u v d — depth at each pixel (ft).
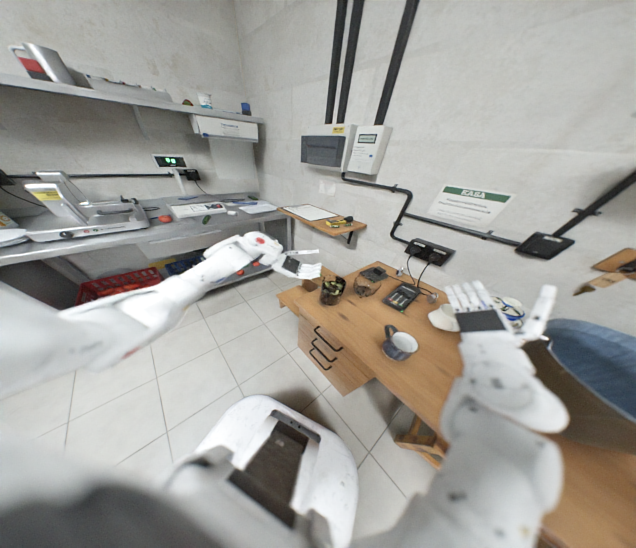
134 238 2.990
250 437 2.007
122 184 3.901
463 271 2.493
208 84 3.727
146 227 3.278
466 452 0.730
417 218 2.539
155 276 4.974
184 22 3.110
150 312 1.136
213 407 3.031
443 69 1.792
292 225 5.302
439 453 1.869
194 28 3.207
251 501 0.763
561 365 1.190
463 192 2.091
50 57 2.437
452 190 2.157
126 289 4.285
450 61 1.736
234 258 1.469
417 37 1.822
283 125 3.732
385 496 2.358
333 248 4.375
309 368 3.677
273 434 1.699
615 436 1.080
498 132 1.719
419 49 1.851
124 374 3.361
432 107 1.974
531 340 1.524
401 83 2.073
